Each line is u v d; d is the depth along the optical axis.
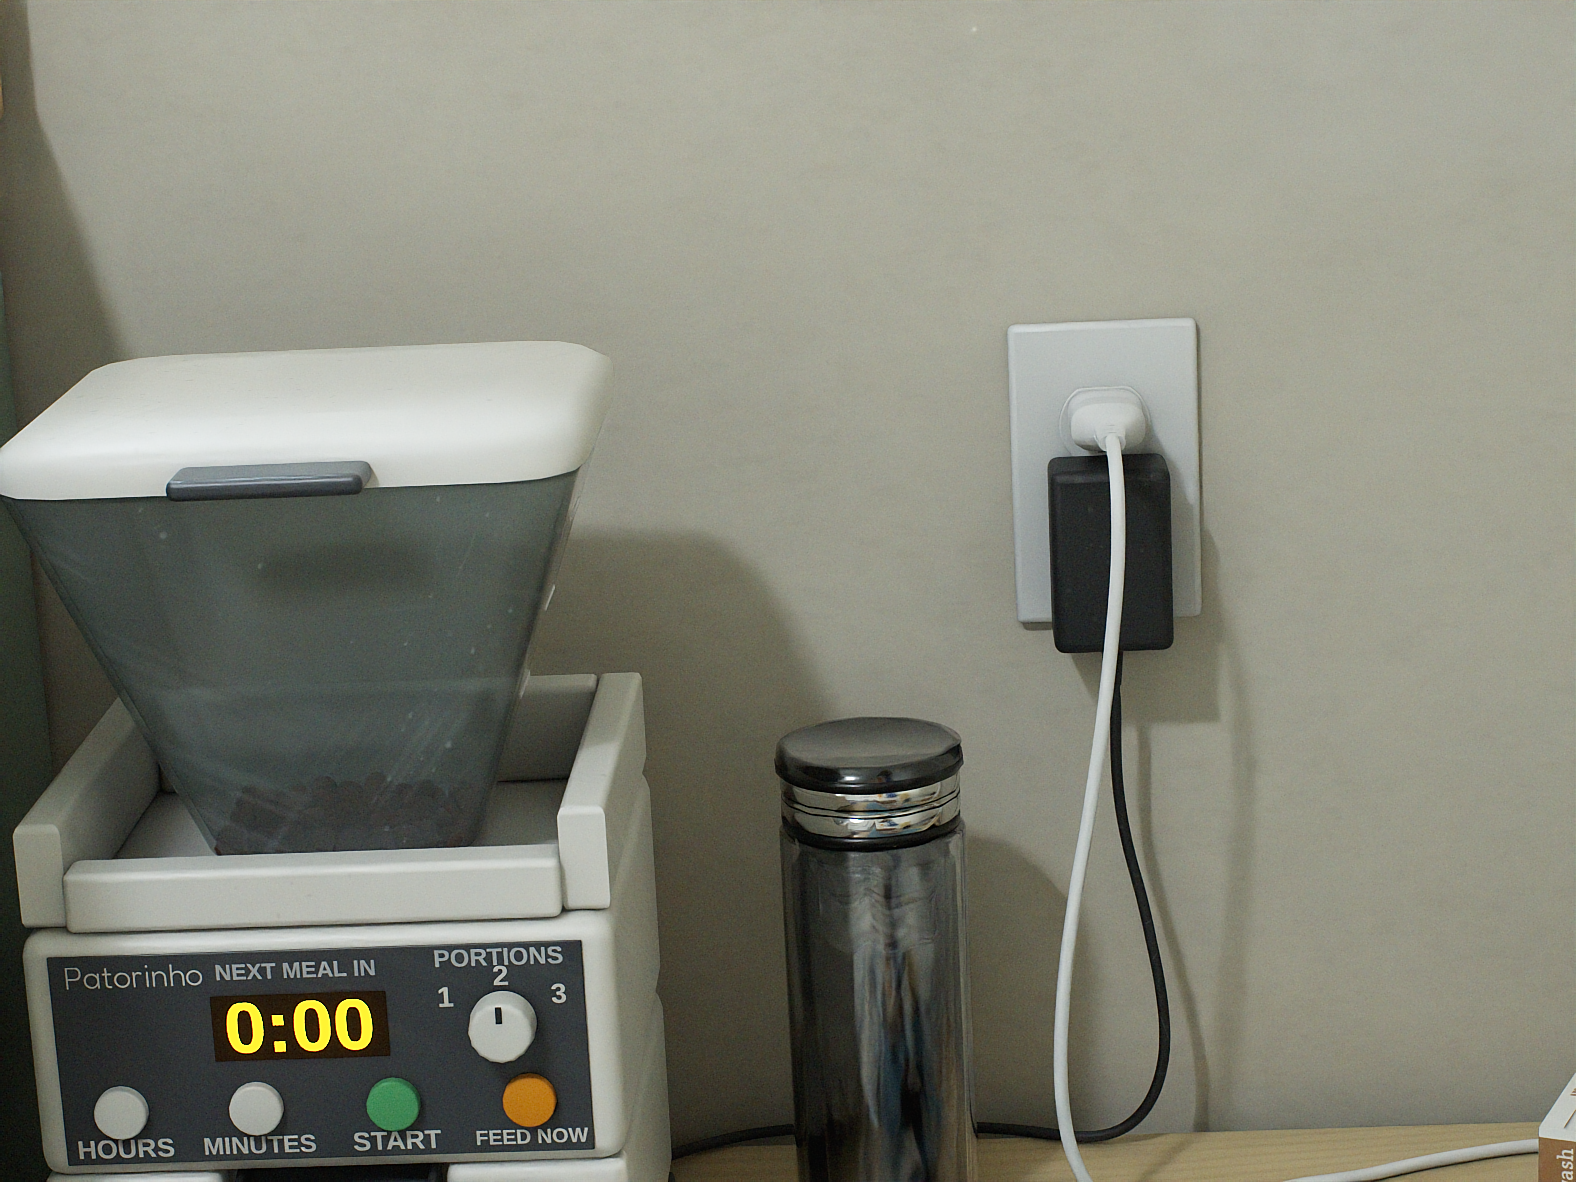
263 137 1.315
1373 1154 1.354
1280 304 1.319
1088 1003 1.391
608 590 1.355
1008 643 1.355
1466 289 1.316
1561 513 1.336
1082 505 1.299
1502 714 1.356
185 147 1.317
